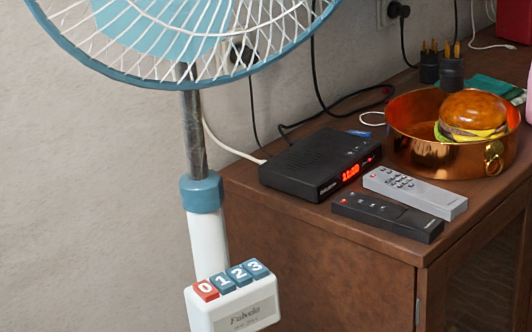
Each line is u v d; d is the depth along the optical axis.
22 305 1.124
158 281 1.355
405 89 1.651
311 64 1.528
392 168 1.359
